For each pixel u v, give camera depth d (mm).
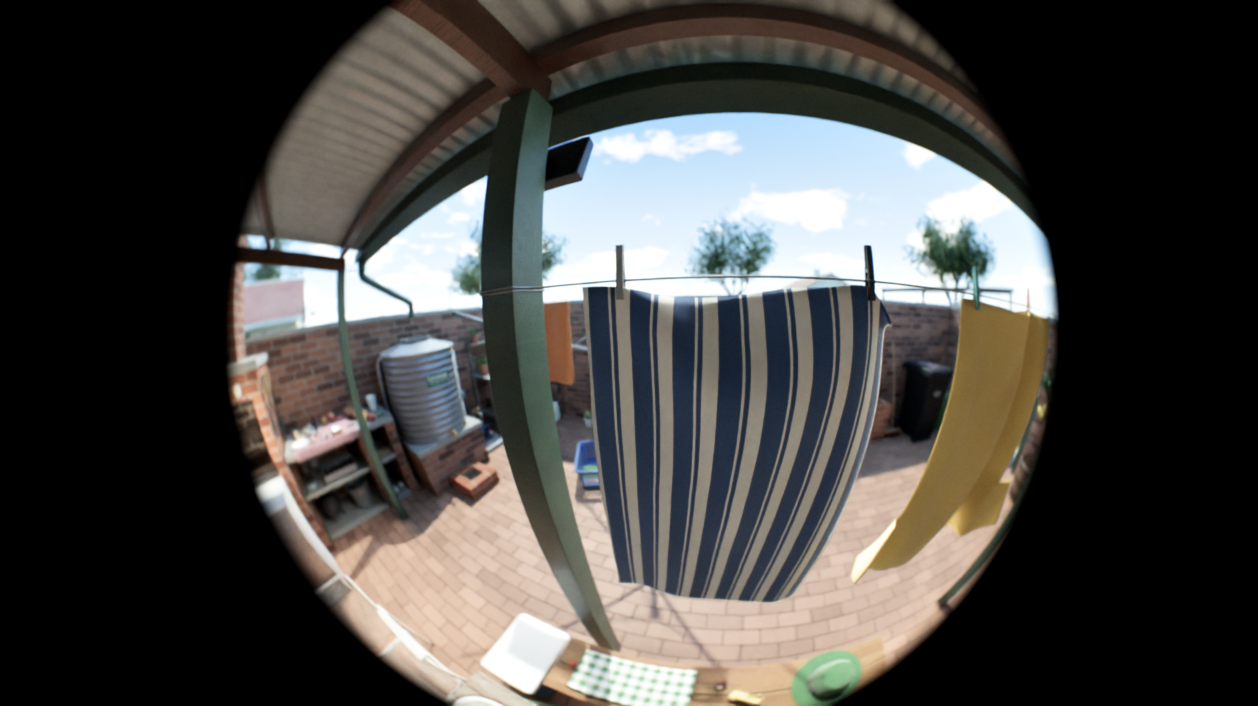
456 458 1984
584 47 268
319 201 378
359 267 1066
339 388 1233
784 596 303
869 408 252
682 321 314
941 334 1988
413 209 724
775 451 279
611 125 522
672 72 360
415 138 436
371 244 885
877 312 231
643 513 364
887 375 2409
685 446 328
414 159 459
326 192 369
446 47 181
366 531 795
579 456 2417
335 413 1136
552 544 406
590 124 508
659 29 230
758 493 297
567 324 999
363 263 1091
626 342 330
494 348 355
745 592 335
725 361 292
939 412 1604
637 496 362
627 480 363
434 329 2548
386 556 707
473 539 1289
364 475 1296
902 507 1055
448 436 1922
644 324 317
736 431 288
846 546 1012
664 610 902
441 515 1422
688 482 337
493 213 326
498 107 455
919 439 1752
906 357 2275
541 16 195
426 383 1768
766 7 145
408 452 1682
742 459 292
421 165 584
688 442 325
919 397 1820
